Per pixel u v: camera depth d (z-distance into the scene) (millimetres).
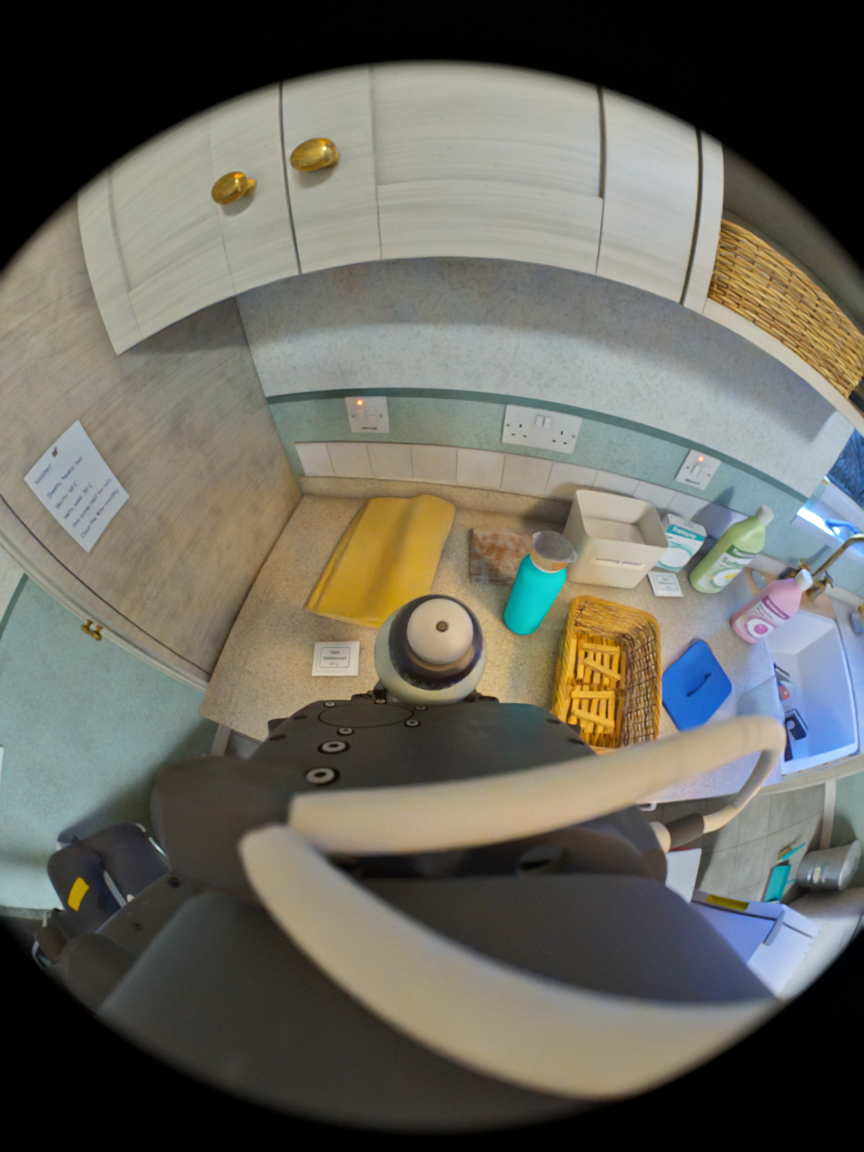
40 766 350
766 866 700
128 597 356
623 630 537
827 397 101
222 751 1251
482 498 722
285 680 547
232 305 366
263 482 653
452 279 343
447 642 85
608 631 553
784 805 871
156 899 52
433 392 536
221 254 130
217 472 504
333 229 127
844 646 486
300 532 736
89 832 452
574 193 79
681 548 587
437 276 341
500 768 62
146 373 276
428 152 67
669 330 312
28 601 381
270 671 556
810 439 309
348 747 71
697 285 105
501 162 70
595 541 519
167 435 364
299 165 59
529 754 70
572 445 560
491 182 86
